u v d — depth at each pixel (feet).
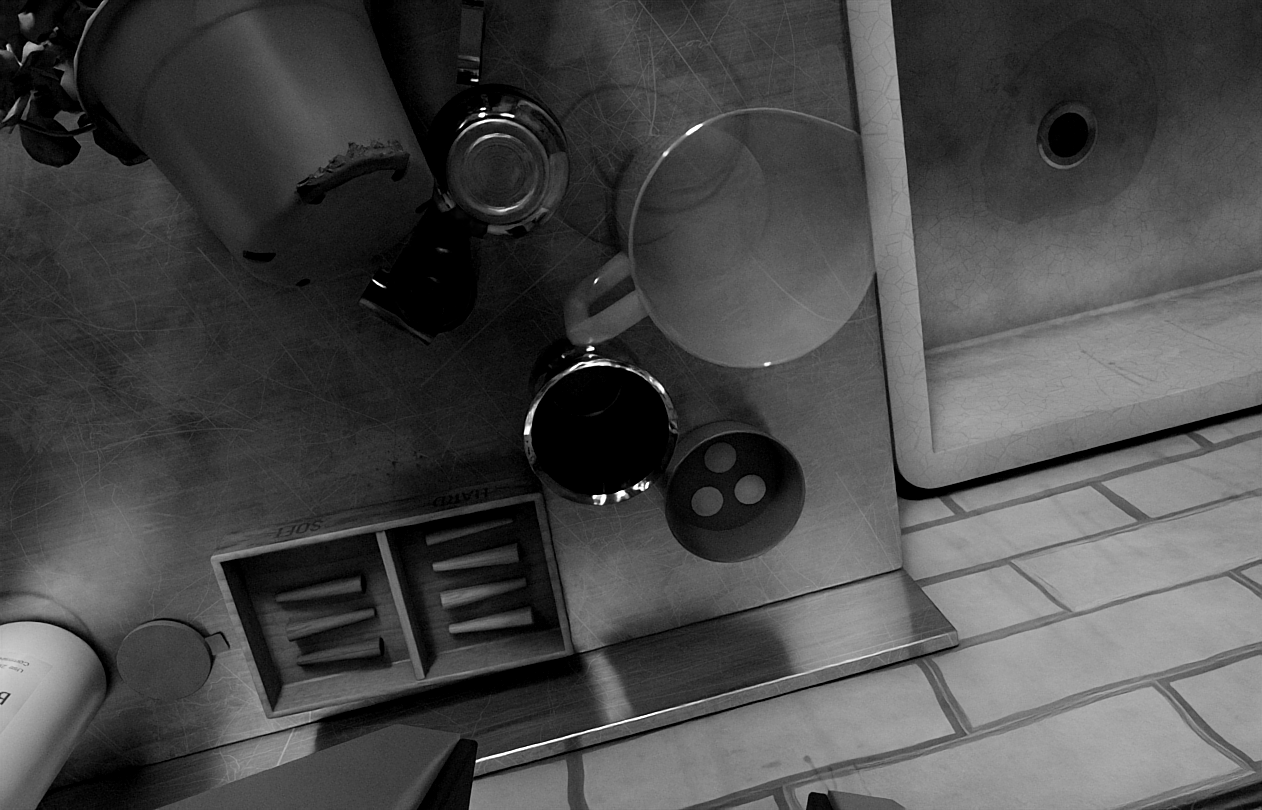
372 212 1.190
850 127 1.772
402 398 1.800
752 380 1.911
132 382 1.703
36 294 1.625
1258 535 2.063
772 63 1.709
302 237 1.140
